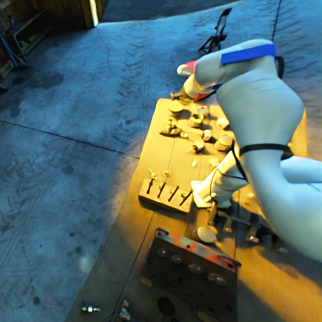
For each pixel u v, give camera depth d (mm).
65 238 1610
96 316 639
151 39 2739
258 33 2036
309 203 198
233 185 545
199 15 2645
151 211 780
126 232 775
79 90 2627
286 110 247
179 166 834
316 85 1513
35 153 2277
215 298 502
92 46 3205
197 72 358
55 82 2940
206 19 2528
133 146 1851
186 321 552
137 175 898
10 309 1412
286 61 1722
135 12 3444
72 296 1321
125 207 838
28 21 3469
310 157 1258
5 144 2555
